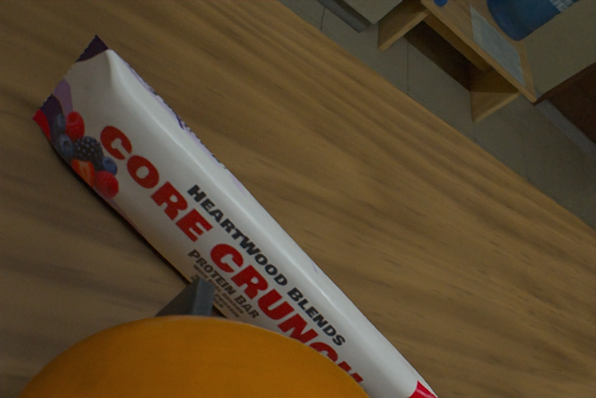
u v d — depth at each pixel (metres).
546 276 0.364
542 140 2.913
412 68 2.119
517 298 0.320
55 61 0.167
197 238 0.150
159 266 0.163
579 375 0.336
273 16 0.262
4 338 0.127
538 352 0.311
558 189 2.761
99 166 0.148
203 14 0.226
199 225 0.148
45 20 0.171
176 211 0.147
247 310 0.160
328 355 0.161
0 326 0.127
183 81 0.202
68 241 0.147
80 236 0.150
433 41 2.394
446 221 0.298
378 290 0.232
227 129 0.208
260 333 0.091
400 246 0.257
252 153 0.212
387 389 0.164
